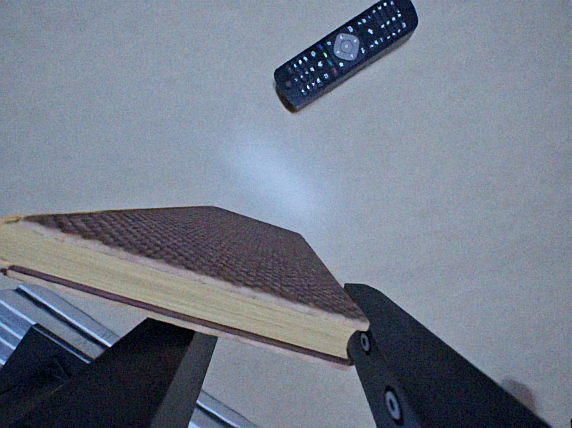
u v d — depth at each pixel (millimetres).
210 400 257
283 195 244
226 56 226
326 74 212
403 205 252
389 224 253
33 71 218
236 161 237
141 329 63
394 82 238
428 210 254
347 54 210
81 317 238
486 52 239
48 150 226
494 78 243
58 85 221
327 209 248
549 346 282
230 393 265
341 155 243
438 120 244
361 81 236
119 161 231
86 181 231
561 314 278
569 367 287
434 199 253
